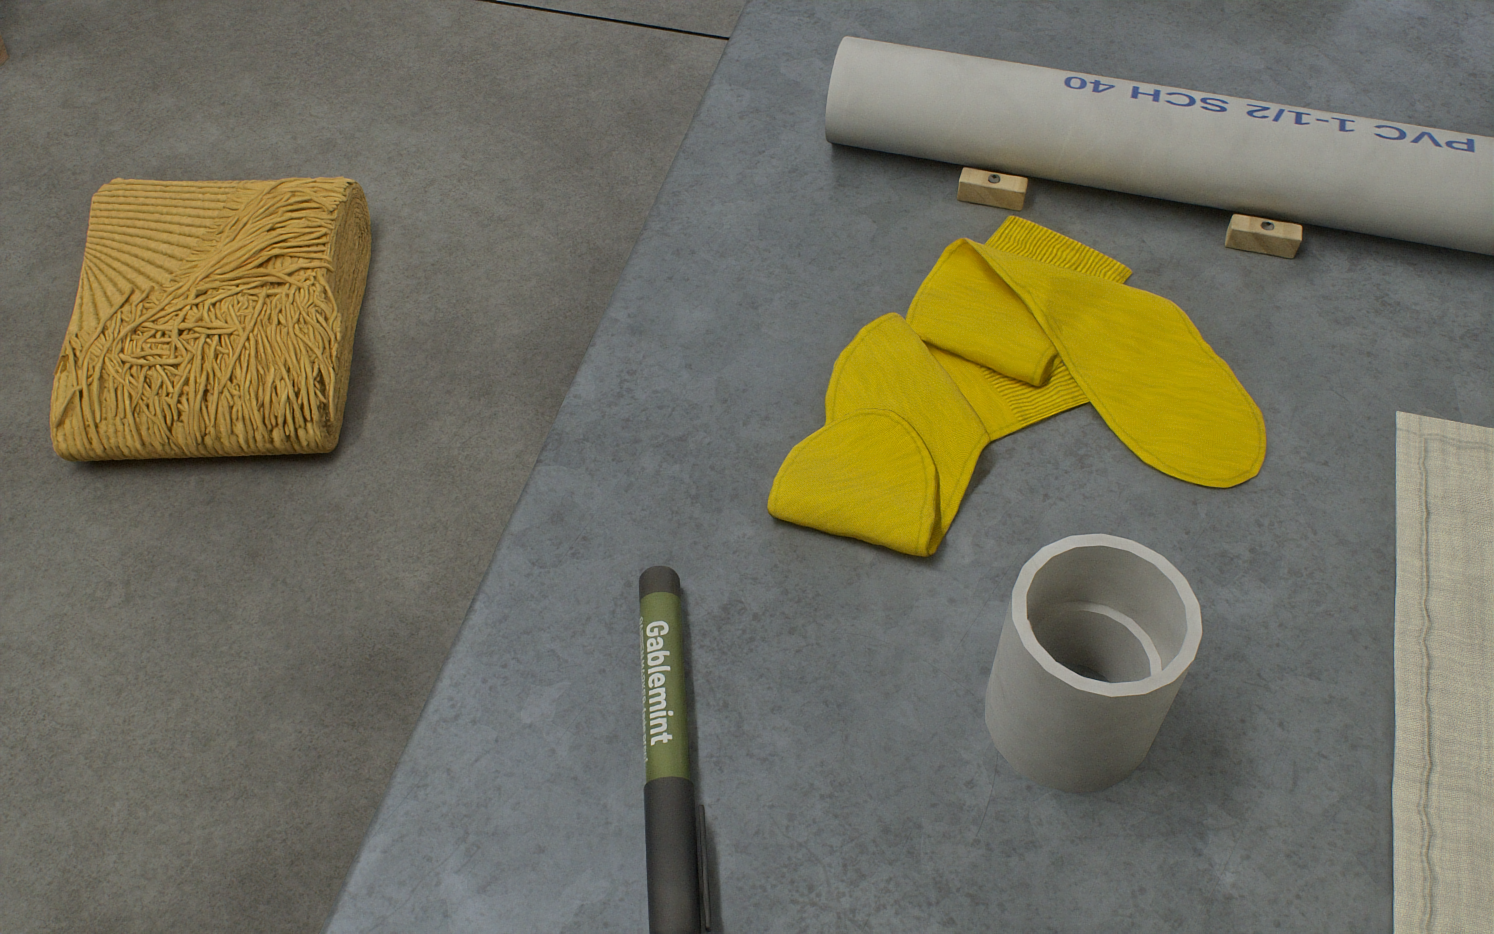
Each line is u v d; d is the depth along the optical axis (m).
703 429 0.560
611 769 0.474
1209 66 0.689
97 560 1.605
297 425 1.612
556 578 0.520
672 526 0.533
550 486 0.545
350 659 1.522
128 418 1.602
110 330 1.643
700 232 0.627
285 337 1.618
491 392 1.743
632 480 0.546
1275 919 0.440
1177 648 0.433
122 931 1.350
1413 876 0.444
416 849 0.458
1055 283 0.586
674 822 0.445
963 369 0.573
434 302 1.836
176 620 1.555
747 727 0.482
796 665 0.496
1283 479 0.541
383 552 1.604
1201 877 0.449
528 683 0.494
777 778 0.471
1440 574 0.512
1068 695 0.417
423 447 1.694
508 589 0.517
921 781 0.470
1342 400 0.563
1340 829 0.457
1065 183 0.641
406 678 1.508
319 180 1.771
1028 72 0.616
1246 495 0.537
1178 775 0.469
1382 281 0.602
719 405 0.567
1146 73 0.687
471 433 1.705
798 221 0.630
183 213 1.748
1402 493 0.534
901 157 0.654
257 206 1.735
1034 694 0.430
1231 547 0.523
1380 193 0.587
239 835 1.406
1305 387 0.568
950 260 0.608
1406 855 0.449
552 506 0.539
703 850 0.446
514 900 0.448
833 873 0.451
